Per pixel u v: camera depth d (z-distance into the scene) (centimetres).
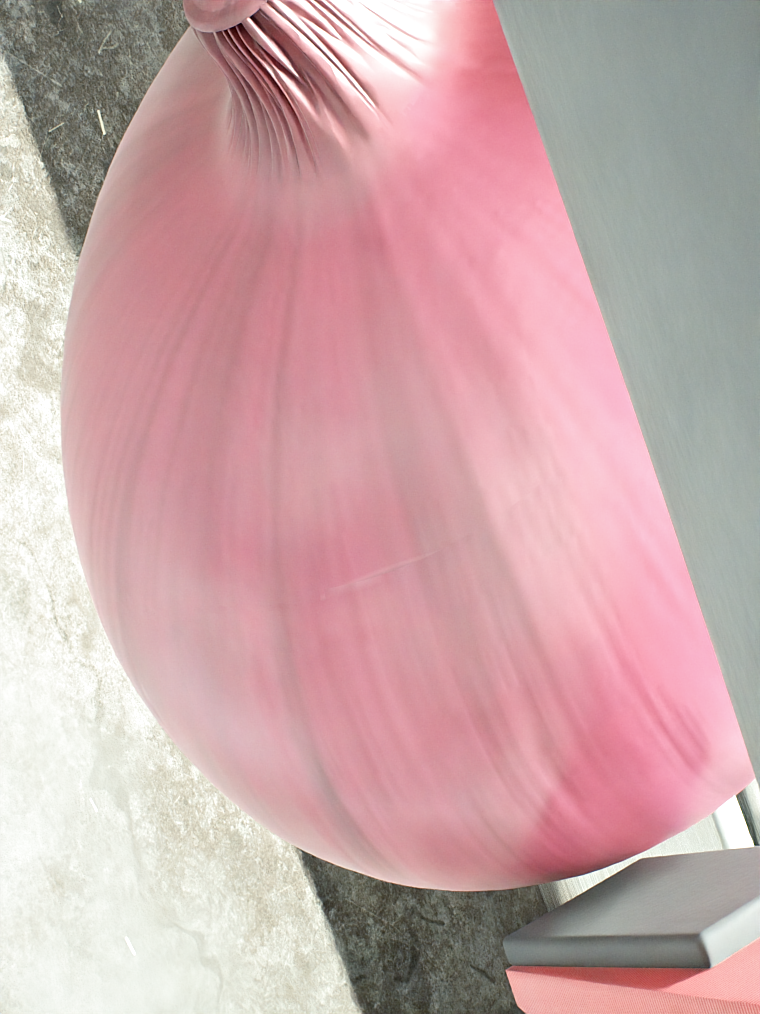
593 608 13.0
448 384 13.1
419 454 13.1
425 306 13.3
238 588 13.9
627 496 12.8
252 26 13.4
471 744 13.4
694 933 12.3
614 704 13.2
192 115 15.3
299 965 165.8
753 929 12.3
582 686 13.2
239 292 14.1
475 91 13.7
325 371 13.5
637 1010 12.7
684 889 13.7
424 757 13.6
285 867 167.9
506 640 13.1
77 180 172.7
